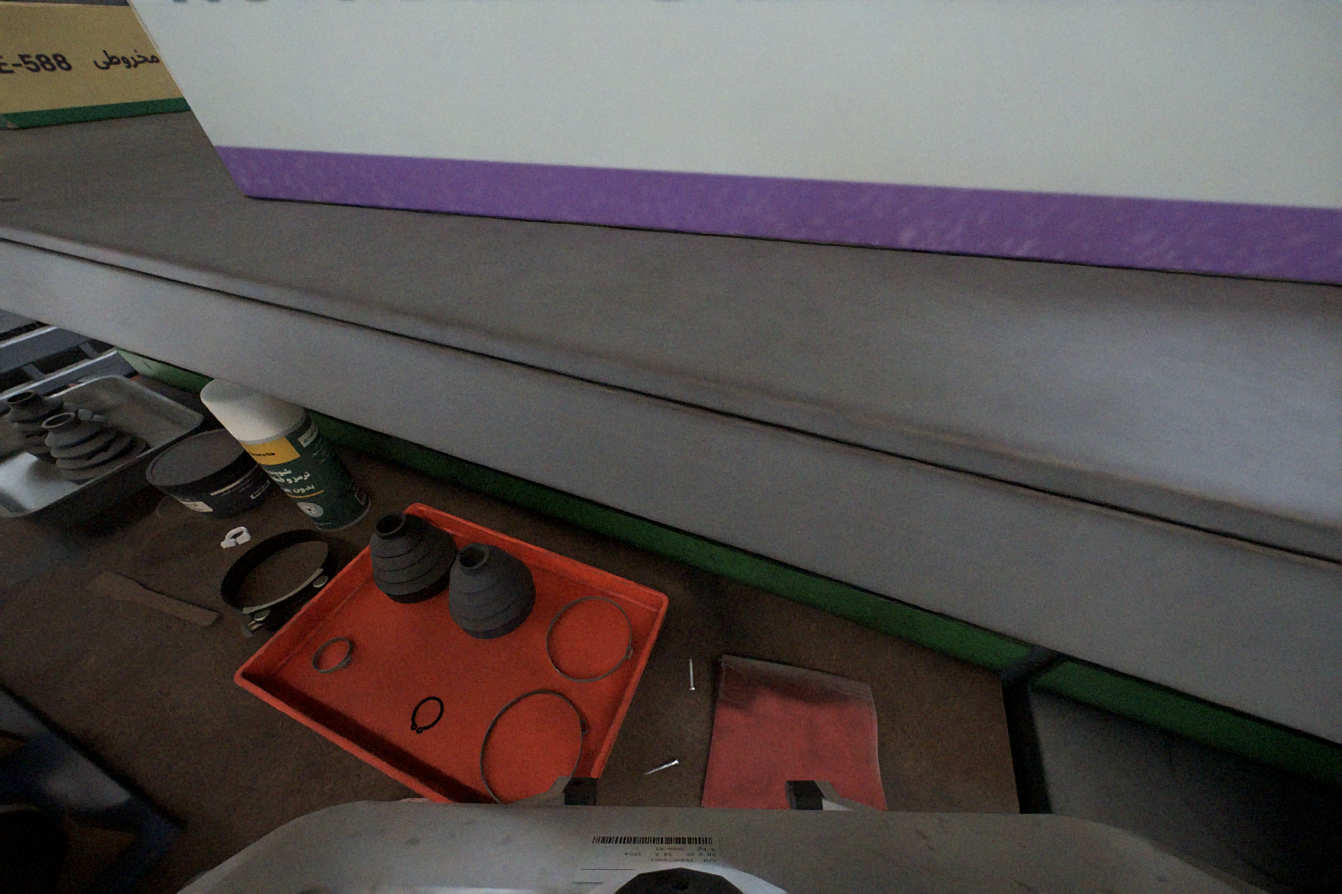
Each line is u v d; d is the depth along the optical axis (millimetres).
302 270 67
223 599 464
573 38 64
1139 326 54
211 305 74
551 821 105
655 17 60
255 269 67
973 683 428
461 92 72
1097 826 99
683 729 399
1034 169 62
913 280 64
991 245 69
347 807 112
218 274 67
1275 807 359
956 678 431
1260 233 61
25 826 290
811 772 369
